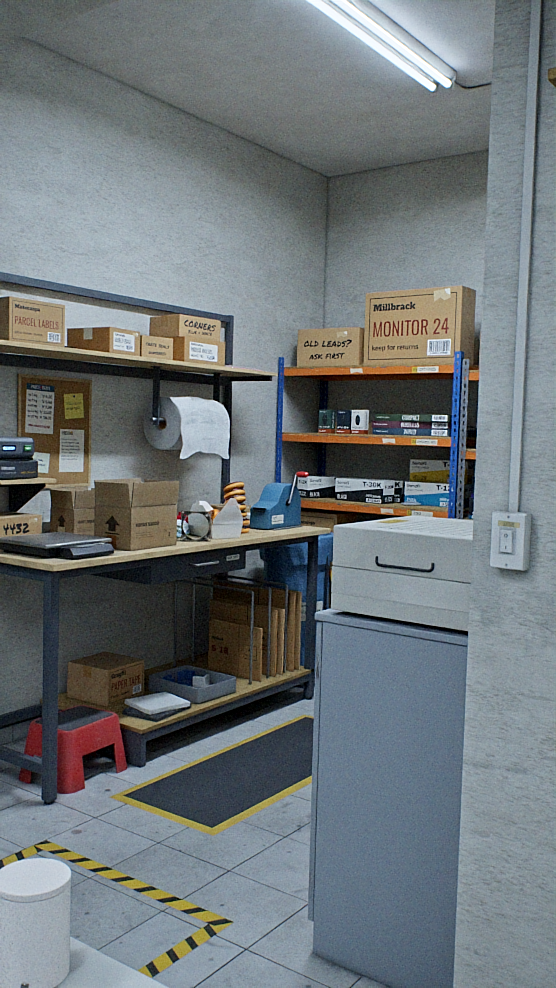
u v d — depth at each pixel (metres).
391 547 2.166
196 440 4.212
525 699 1.843
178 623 4.698
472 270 5.042
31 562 3.167
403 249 5.290
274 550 4.769
